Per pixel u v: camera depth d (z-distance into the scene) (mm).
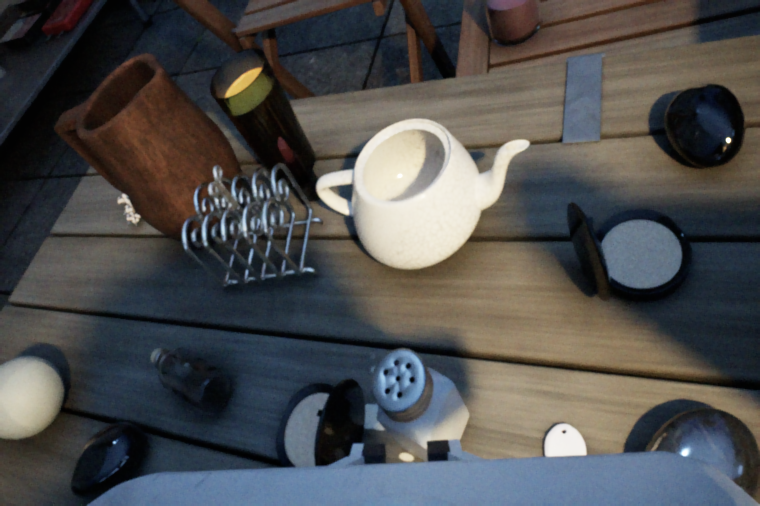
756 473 296
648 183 444
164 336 569
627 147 471
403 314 468
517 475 157
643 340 379
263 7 1078
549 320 414
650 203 433
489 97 572
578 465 161
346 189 582
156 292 613
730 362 350
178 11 2452
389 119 617
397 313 471
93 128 539
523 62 730
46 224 1882
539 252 449
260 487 162
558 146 501
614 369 380
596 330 395
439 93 607
